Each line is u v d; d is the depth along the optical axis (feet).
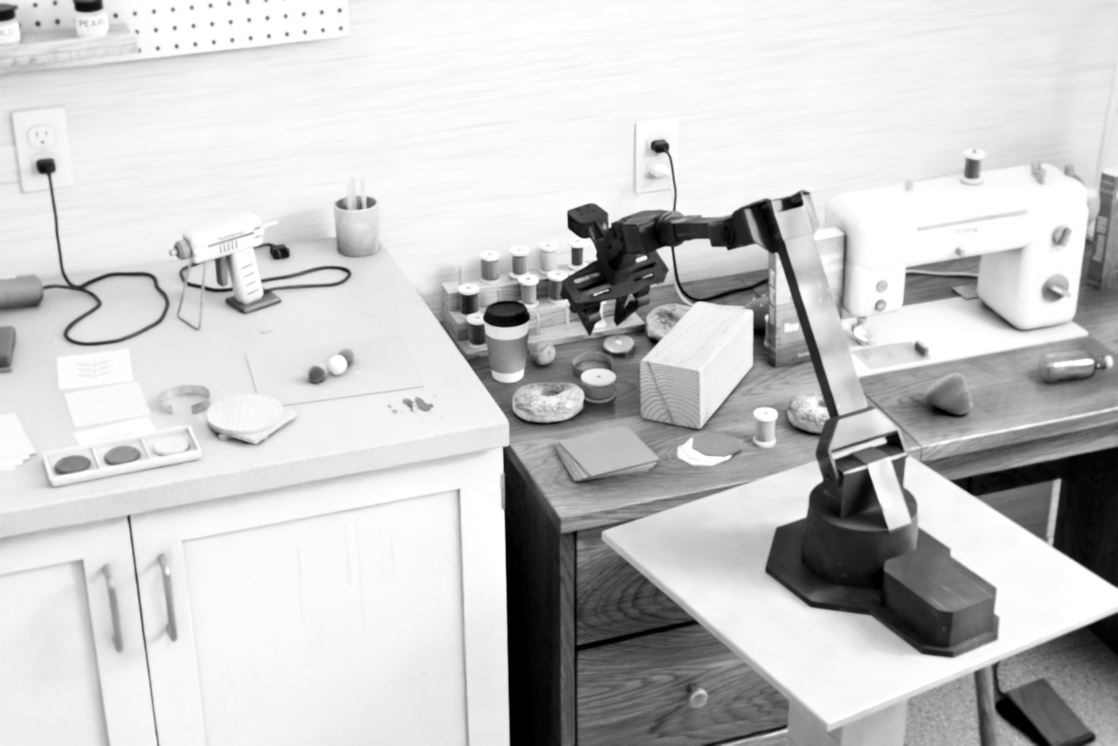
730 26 9.276
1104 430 8.690
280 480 7.085
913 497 7.022
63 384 7.617
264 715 7.640
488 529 7.599
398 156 8.966
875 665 6.540
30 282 8.210
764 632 6.722
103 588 7.111
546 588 8.159
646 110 9.315
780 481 7.664
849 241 8.667
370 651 7.685
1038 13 9.860
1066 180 8.952
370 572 7.521
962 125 9.997
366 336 7.997
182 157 8.603
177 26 8.216
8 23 7.965
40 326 8.109
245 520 7.197
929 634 6.607
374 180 8.976
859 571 6.890
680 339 8.475
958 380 8.406
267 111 8.649
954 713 10.435
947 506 7.480
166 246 8.759
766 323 9.020
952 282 9.703
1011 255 9.058
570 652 8.126
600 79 9.157
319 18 8.419
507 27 8.876
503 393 8.652
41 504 6.795
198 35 8.265
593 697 8.287
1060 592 6.932
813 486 7.627
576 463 8.005
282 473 7.075
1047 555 7.155
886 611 6.781
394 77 8.790
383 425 7.296
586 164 9.328
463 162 9.095
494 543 7.639
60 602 7.100
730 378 8.583
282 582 7.399
